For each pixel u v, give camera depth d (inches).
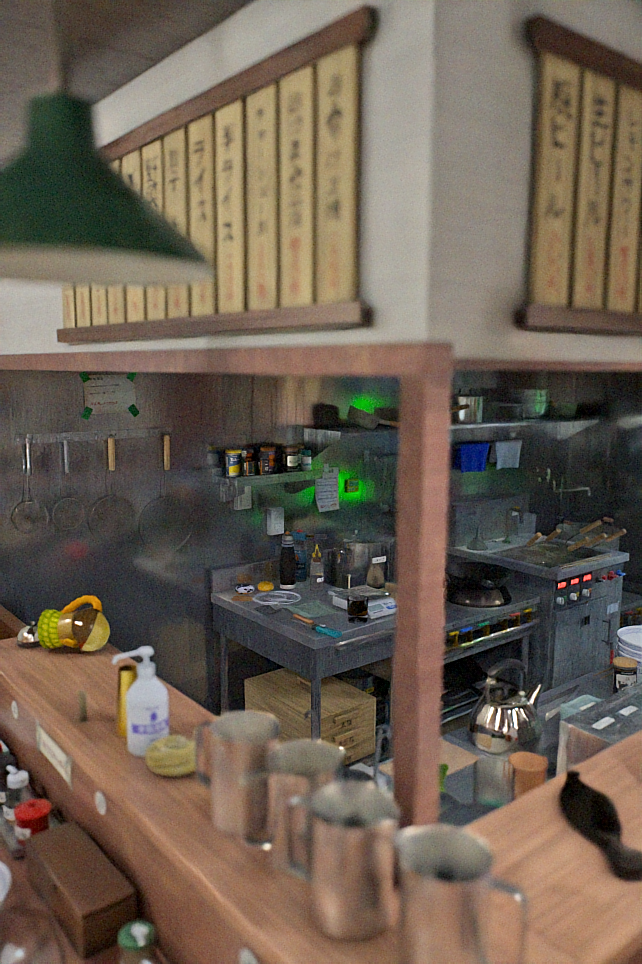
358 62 39.96
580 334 46.68
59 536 116.25
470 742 80.29
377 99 39.63
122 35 52.07
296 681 132.76
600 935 39.75
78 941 49.85
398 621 41.67
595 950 38.72
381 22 38.93
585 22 43.36
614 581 163.87
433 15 36.28
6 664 75.30
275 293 46.86
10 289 87.69
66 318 73.45
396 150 38.90
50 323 78.83
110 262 31.16
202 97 50.77
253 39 47.47
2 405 108.80
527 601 148.80
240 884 43.47
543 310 42.50
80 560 118.79
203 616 134.14
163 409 124.59
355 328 42.51
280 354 47.80
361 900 38.91
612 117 44.88
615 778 55.00
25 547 113.23
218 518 133.67
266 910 41.40
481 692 149.76
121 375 119.36
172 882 48.54
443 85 37.07
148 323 59.70
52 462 114.24
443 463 40.07
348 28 39.42
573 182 44.43
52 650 79.07
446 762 76.27
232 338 52.35
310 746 47.42
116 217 23.36
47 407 112.81
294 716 122.57
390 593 138.49
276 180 45.91
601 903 42.12
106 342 68.49
